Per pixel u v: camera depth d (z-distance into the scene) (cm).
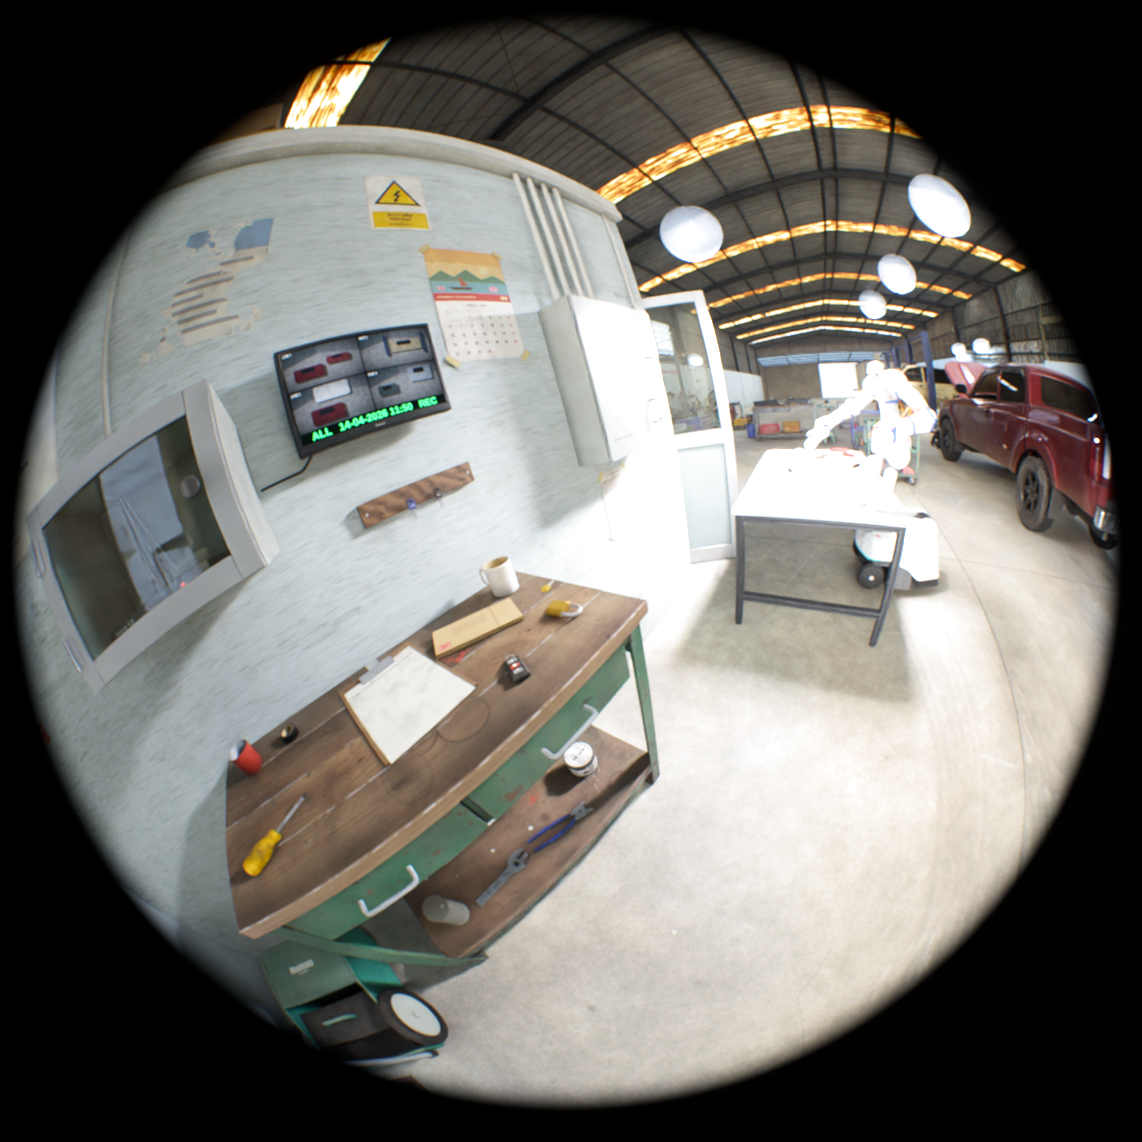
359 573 68.5
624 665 66.2
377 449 67.8
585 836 74.4
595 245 111.3
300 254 36.9
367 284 53.6
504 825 82.0
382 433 67.9
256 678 49.1
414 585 79.8
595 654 56.2
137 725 20.3
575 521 123.4
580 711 56.7
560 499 116.1
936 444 348.8
